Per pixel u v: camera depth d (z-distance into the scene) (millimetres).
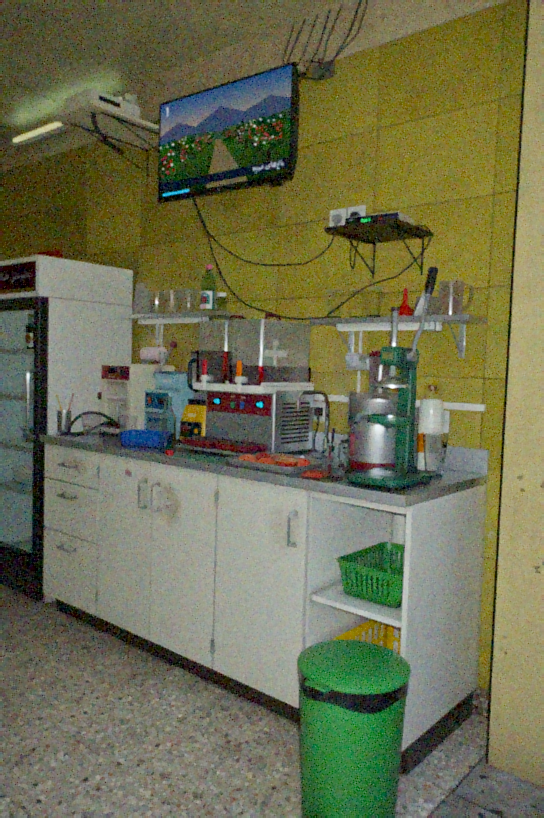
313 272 2890
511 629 2086
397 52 2597
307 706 1770
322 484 2129
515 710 2086
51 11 2915
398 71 2596
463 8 2418
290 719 2368
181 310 3452
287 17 2898
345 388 2800
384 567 2479
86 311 3444
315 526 2241
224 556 2463
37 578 3358
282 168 2523
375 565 2444
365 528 2491
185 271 3423
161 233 3537
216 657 2506
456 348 2472
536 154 1995
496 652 2120
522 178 2023
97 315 3496
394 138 2615
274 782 2017
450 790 2007
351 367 2757
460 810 1918
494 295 2372
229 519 2441
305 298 2923
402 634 2006
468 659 2379
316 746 1748
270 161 2557
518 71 2296
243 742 2224
